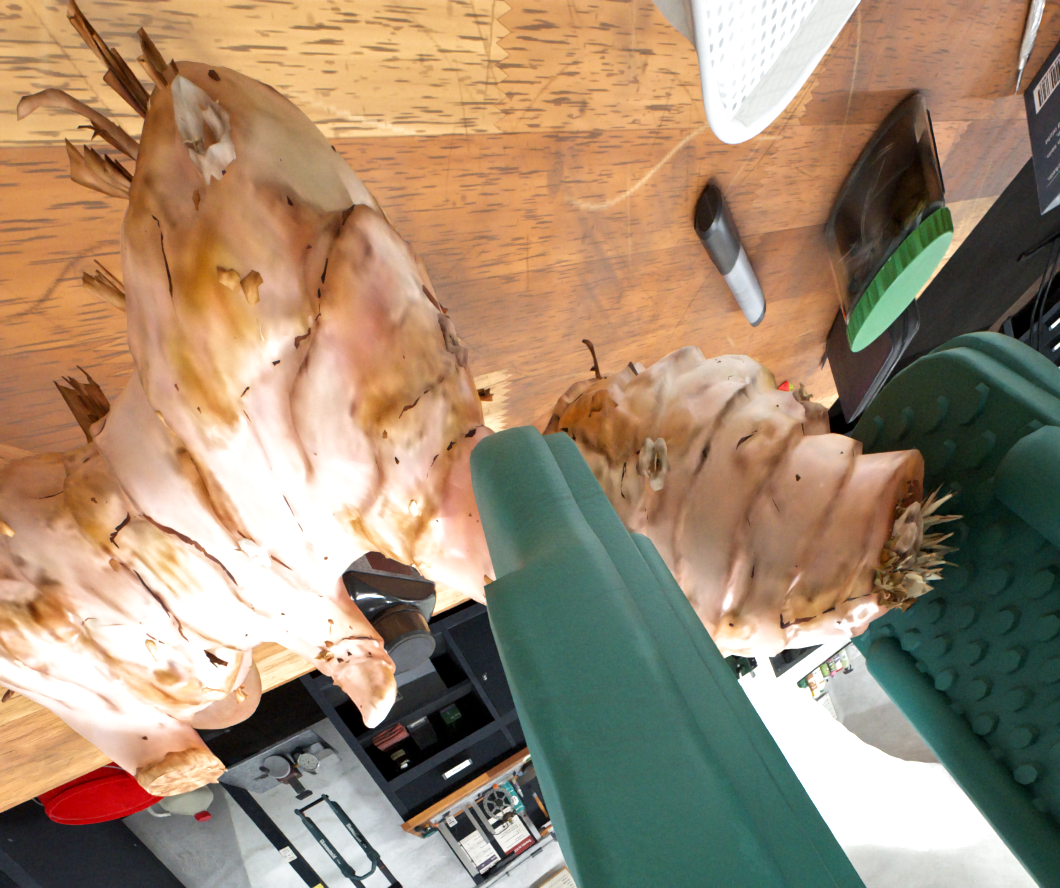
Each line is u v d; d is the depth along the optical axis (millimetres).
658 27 158
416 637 309
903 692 56
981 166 328
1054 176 297
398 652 312
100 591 54
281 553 59
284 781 1564
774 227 264
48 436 156
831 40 111
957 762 52
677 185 210
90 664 58
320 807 2077
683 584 52
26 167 111
